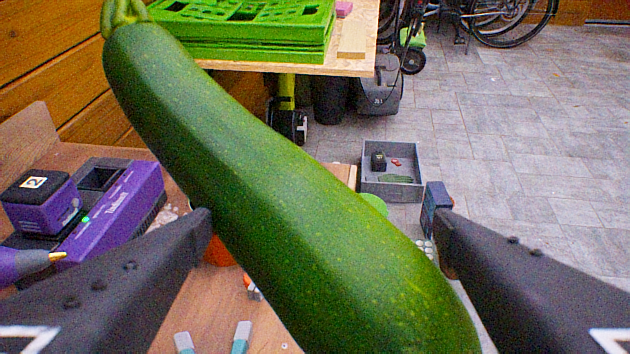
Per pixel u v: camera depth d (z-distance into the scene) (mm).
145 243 111
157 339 496
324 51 1015
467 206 2078
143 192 620
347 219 130
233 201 138
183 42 1046
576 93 3107
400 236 133
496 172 2308
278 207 132
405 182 2142
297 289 125
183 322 515
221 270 581
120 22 170
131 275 94
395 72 2603
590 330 71
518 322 83
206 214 138
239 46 1025
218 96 157
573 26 4412
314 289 123
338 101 2628
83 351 71
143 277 95
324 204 133
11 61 751
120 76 161
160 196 675
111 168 644
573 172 2304
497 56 3722
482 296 101
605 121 2764
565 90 3149
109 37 168
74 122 923
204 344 491
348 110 2904
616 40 4051
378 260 123
